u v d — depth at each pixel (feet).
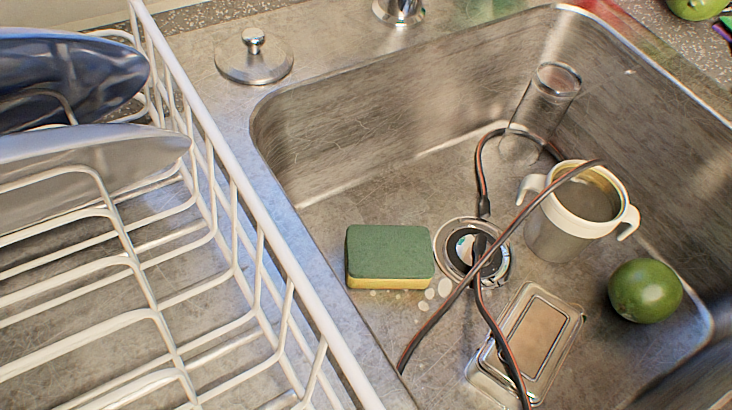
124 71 0.978
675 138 1.758
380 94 1.714
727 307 1.771
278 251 0.735
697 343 1.774
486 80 1.988
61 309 1.072
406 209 1.946
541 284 1.833
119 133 0.638
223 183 1.293
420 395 1.569
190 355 1.050
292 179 1.777
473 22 1.748
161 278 1.135
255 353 1.067
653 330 1.783
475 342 1.684
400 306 1.724
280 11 1.654
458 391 1.589
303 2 1.715
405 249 1.728
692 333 1.794
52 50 0.826
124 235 0.933
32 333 1.039
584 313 1.724
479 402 1.578
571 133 2.101
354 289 1.739
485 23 1.758
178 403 0.997
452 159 2.111
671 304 1.657
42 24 1.467
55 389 0.987
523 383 1.450
